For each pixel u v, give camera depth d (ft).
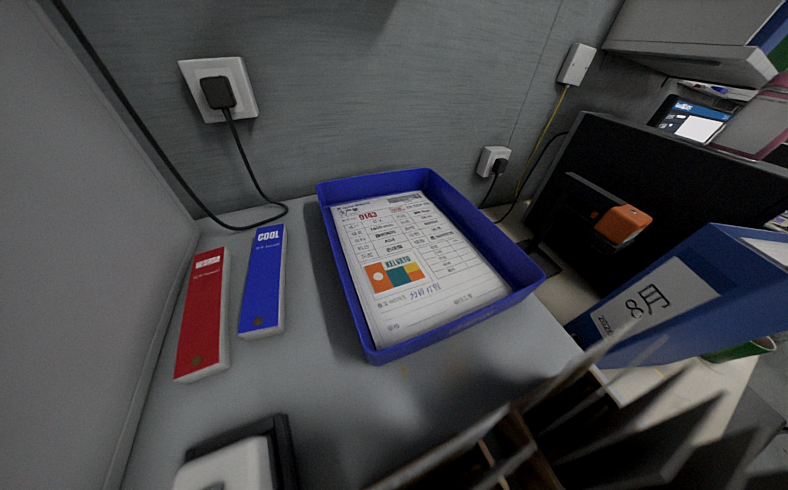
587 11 1.247
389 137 1.505
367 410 0.648
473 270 1.061
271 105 1.093
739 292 0.500
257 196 1.440
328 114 1.246
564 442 0.469
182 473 0.390
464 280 1.015
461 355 0.790
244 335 0.739
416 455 0.566
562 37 1.336
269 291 0.862
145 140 0.952
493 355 0.790
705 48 1.013
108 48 0.690
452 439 0.537
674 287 0.667
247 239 1.180
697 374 1.140
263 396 0.650
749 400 1.685
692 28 1.032
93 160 0.579
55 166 0.469
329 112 1.239
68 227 0.481
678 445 0.265
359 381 0.712
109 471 0.430
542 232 1.614
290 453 0.518
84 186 0.541
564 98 1.754
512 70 1.415
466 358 0.782
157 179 0.874
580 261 1.704
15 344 0.338
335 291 0.971
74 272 0.477
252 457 0.428
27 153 0.411
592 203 1.209
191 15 0.729
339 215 1.323
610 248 1.099
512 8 1.116
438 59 1.218
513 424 0.505
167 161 0.771
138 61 0.754
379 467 0.542
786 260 0.520
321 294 0.955
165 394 0.616
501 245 1.048
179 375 0.603
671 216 1.089
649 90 2.062
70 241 0.480
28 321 0.366
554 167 1.713
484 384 0.714
